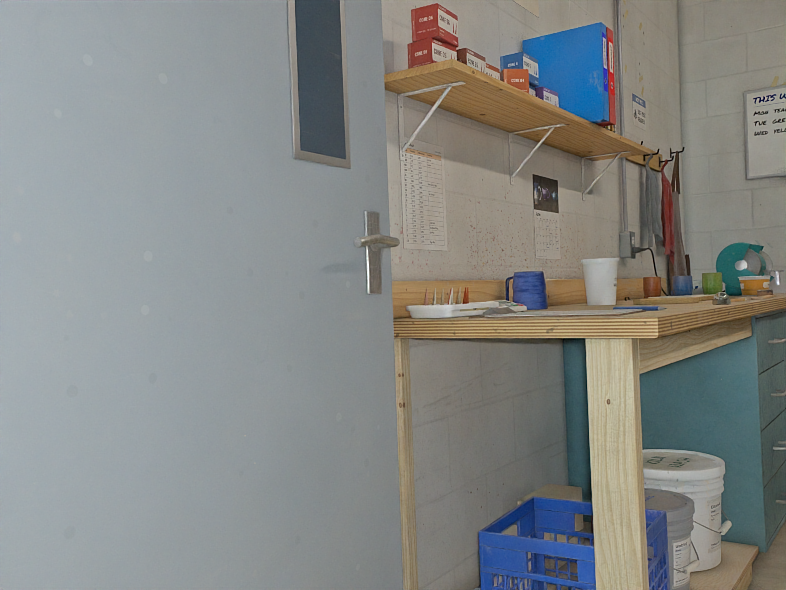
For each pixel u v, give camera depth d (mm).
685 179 4248
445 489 2074
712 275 2919
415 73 1785
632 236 3333
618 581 1476
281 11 1249
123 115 994
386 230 1473
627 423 1461
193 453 1070
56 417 905
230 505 1123
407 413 1753
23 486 870
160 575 1019
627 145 2778
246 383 1157
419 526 1963
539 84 2531
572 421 2763
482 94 1980
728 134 4126
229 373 1129
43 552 887
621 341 1464
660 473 2229
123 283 985
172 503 1038
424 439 1996
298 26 1275
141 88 1019
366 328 1410
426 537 1988
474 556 2192
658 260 3813
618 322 1454
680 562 1989
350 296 1374
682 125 4253
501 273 2394
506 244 2429
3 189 862
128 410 985
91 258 949
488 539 1733
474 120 2280
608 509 1484
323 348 1307
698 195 4212
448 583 2070
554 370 2708
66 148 927
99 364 953
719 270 3289
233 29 1160
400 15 1969
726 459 2484
